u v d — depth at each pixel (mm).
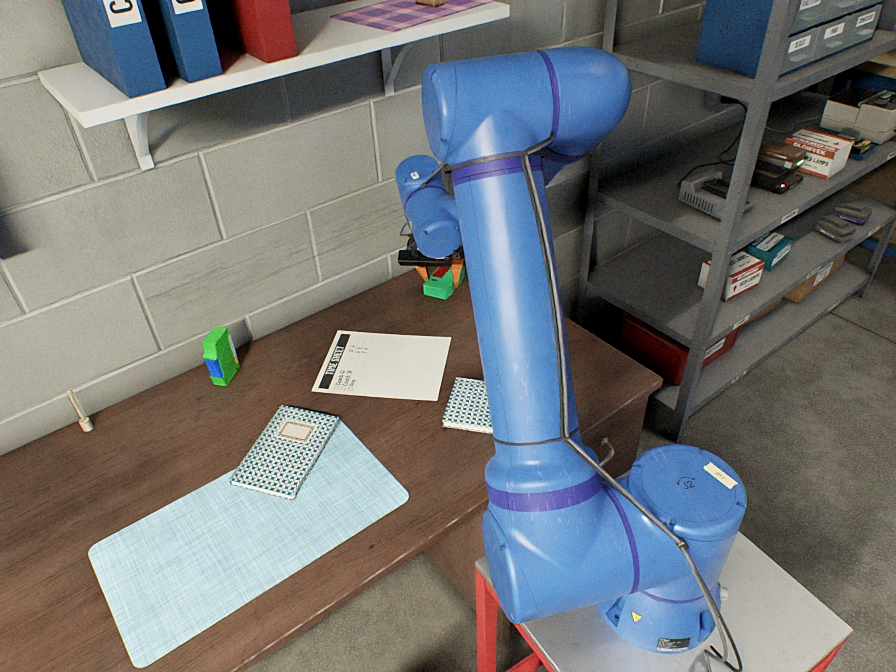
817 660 1003
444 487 1253
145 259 1364
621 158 2187
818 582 1857
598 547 874
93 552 1174
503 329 845
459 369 1509
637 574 886
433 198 1393
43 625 1072
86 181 1222
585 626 1064
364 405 1433
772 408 2382
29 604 1102
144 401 1475
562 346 828
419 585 1912
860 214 2498
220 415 1430
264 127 1384
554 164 1020
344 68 1430
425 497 1237
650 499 904
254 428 1395
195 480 1294
